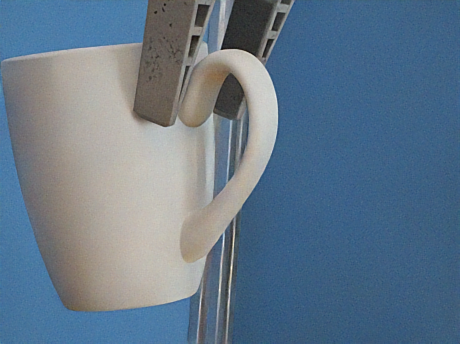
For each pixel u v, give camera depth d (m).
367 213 1.410
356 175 1.415
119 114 0.469
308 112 1.443
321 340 1.443
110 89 0.468
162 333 1.436
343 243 1.425
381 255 1.403
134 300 0.485
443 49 1.360
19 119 0.485
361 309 1.417
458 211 1.357
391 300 1.398
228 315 1.487
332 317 1.435
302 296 1.453
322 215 1.438
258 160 0.469
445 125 1.361
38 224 0.492
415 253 1.383
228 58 0.466
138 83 0.463
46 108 0.474
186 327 1.482
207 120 0.498
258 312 1.483
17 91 0.483
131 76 0.469
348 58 1.416
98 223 0.476
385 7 1.392
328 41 1.428
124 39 1.312
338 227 1.428
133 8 1.321
